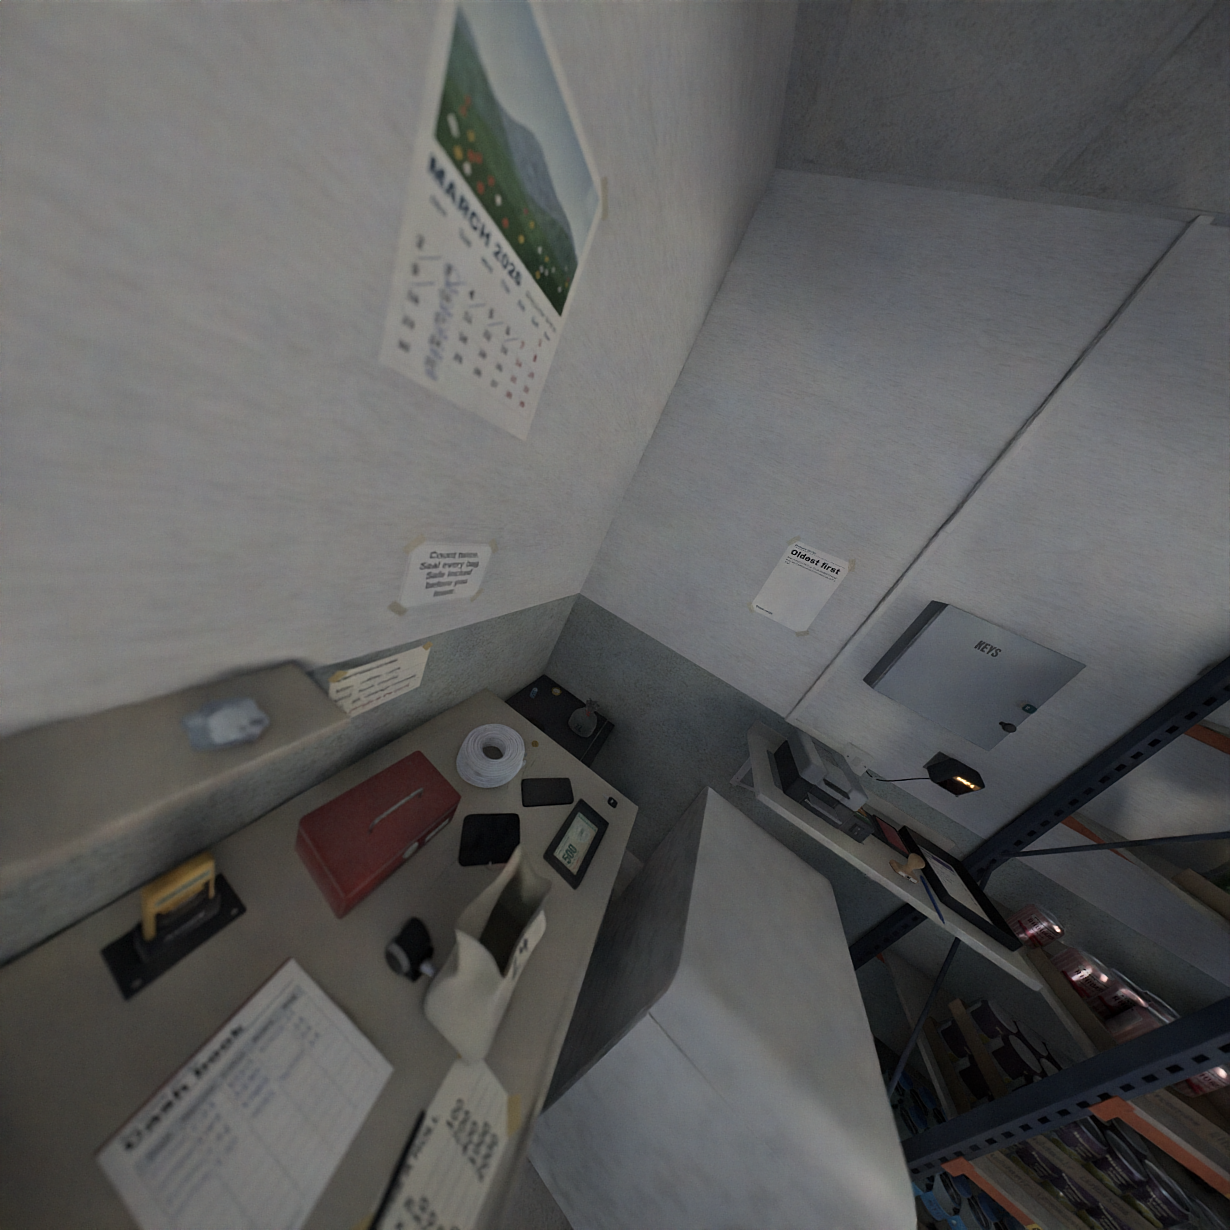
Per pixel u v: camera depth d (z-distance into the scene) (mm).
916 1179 782
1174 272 721
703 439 1143
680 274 815
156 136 207
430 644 712
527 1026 469
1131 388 767
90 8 176
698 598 1231
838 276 940
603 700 1462
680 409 1158
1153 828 858
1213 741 769
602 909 643
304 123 250
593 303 609
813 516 1050
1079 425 806
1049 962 796
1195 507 756
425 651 709
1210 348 717
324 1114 349
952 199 833
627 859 1489
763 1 587
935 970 1105
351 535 443
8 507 227
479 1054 405
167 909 373
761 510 1105
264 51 222
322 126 257
